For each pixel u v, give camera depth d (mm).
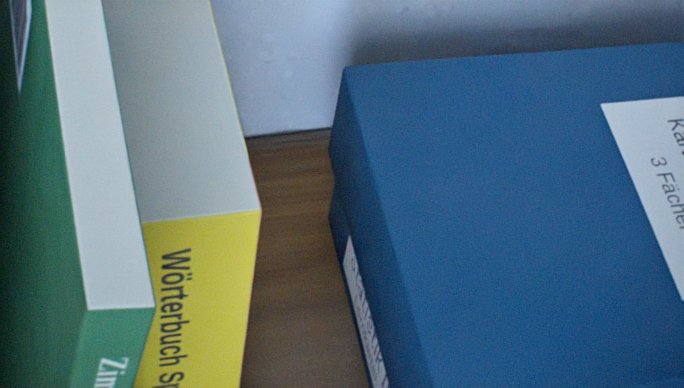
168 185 313
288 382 453
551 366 374
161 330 342
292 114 523
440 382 366
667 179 426
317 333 467
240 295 337
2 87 344
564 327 383
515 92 445
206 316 341
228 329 349
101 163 248
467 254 397
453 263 395
